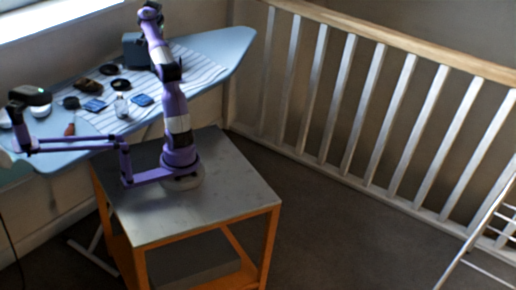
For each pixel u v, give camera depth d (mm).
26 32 1634
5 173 1379
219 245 2012
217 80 1860
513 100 1890
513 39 2657
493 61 2785
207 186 1685
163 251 1974
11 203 2008
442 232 2443
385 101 3354
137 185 1573
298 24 2263
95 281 2124
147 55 1841
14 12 1735
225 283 1988
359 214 2503
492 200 2199
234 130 2938
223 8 2400
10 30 1638
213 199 1641
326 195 2591
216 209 1608
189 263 1937
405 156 2339
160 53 1453
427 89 3121
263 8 2663
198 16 2289
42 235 2230
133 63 1851
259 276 1989
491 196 2190
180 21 2213
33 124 1602
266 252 1857
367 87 2241
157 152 1802
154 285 1854
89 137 1419
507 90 2832
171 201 1624
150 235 1513
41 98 1271
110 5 1824
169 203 1616
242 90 2945
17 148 1325
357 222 2461
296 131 3920
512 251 2334
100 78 1822
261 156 2796
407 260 2301
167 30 2179
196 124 2755
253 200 1647
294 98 3567
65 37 1789
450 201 2337
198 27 2330
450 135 2135
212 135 1893
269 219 1719
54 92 1739
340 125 3706
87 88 1719
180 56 1859
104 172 1708
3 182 1389
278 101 3393
